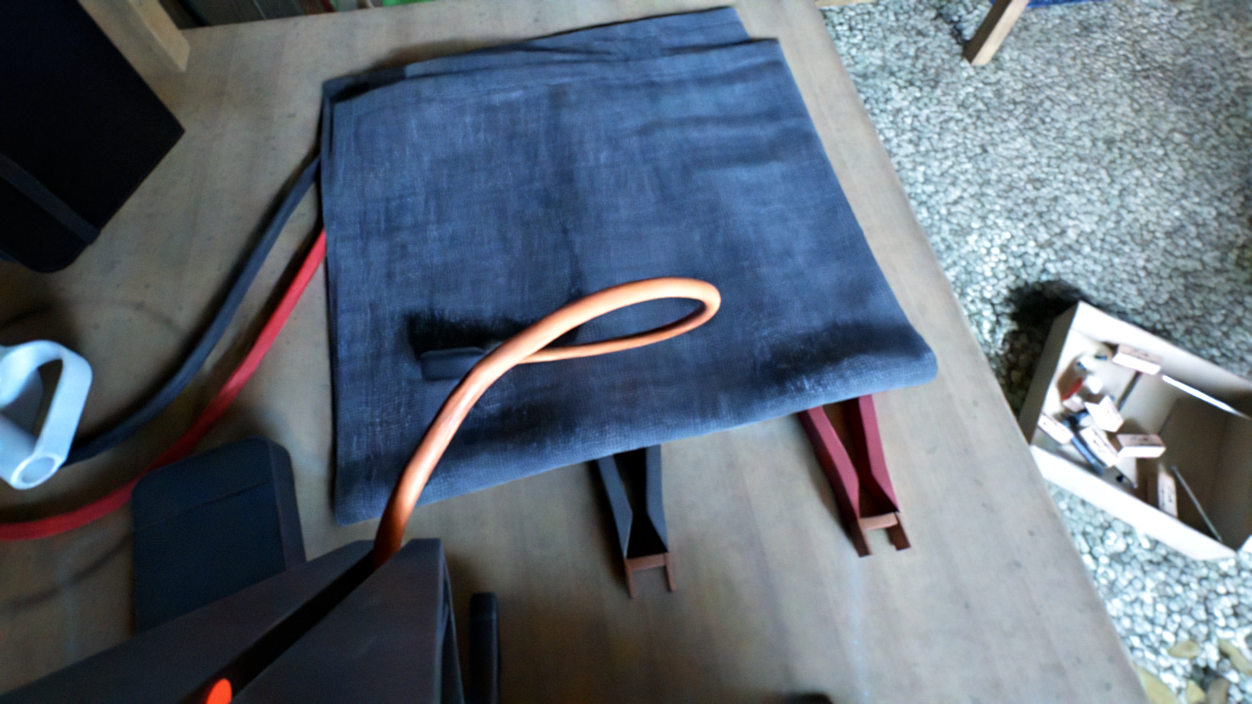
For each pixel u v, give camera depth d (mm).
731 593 190
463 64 279
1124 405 1134
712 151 261
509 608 189
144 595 176
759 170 259
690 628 186
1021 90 1504
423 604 76
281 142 277
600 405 202
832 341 213
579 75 280
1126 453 1076
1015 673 180
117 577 194
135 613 174
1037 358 1181
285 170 269
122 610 190
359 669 59
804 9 314
